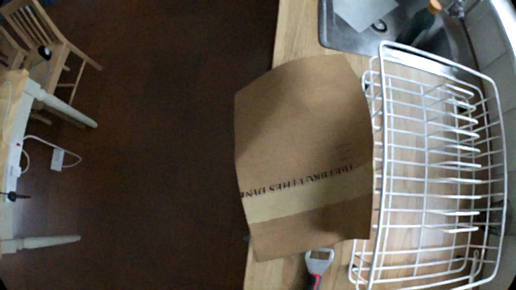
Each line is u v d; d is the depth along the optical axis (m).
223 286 1.214
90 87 1.492
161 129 1.413
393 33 0.711
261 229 0.419
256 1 1.620
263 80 0.492
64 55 1.103
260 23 1.571
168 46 1.543
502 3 0.366
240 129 0.492
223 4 1.618
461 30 0.527
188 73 1.491
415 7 0.670
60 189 1.331
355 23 0.716
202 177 1.350
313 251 0.413
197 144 1.391
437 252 0.400
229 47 1.529
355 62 0.494
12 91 0.684
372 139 0.372
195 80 1.480
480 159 0.442
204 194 1.329
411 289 0.320
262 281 0.401
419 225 0.394
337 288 0.394
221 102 1.444
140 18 1.615
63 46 1.067
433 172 0.439
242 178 0.446
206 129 1.410
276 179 0.435
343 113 0.420
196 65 1.503
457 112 0.469
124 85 1.485
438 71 0.488
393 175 0.440
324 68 0.443
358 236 0.366
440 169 0.440
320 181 0.429
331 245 0.414
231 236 1.278
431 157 0.446
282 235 0.413
